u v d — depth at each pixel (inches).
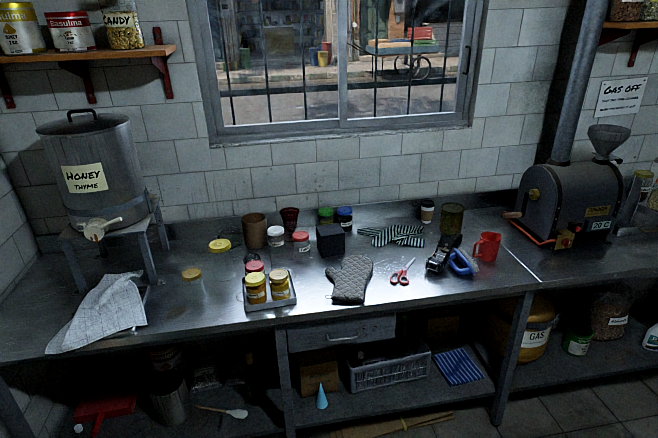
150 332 54.52
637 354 83.46
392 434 78.01
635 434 76.70
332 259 68.78
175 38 61.54
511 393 85.34
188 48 62.43
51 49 58.67
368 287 61.80
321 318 57.90
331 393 77.15
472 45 71.18
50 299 61.32
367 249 71.25
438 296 59.70
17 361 54.33
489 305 80.18
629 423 78.69
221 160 71.07
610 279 66.06
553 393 85.06
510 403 83.25
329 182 76.32
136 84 63.48
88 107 63.81
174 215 74.17
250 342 90.50
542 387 86.43
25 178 67.00
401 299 59.12
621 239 71.89
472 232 75.43
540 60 72.52
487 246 65.59
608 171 67.96
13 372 62.26
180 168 70.50
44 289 63.56
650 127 82.61
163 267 68.04
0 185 63.69
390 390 77.38
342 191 77.62
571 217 68.07
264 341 91.05
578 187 66.46
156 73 63.25
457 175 80.20
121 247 74.09
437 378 79.54
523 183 73.95
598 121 80.01
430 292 60.35
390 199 80.12
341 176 76.19
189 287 63.01
